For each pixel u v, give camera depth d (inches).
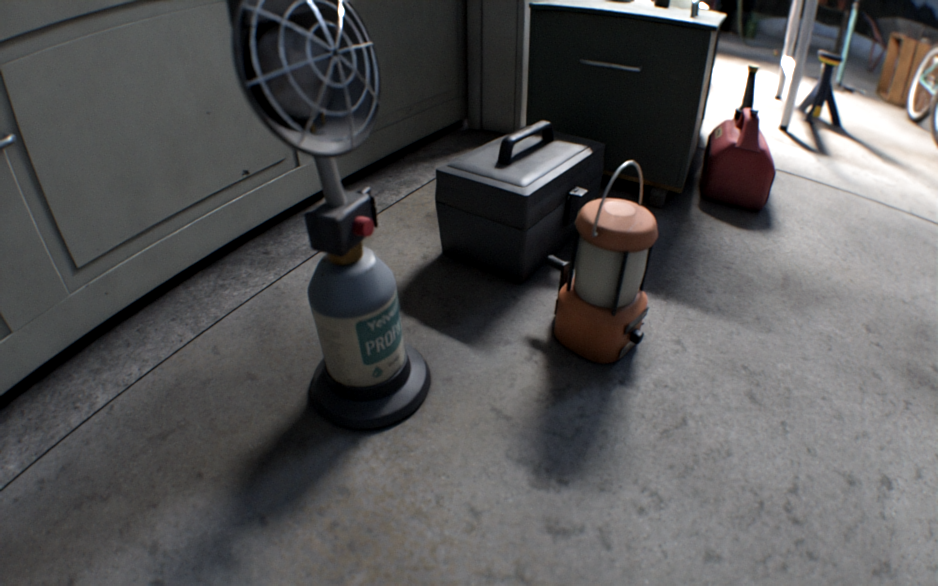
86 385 23.54
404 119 47.18
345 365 21.09
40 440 20.11
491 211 29.08
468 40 50.35
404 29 42.23
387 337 21.02
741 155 37.86
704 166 44.49
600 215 22.09
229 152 31.42
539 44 38.09
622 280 22.41
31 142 19.40
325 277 19.21
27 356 22.25
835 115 68.58
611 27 34.48
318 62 16.22
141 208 26.87
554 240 32.75
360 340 20.21
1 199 18.80
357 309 19.30
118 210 25.49
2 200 18.87
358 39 16.06
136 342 26.62
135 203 26.39
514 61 49.47
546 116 41.61
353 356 20.69
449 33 48.23
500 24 47.79
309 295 19.93
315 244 18.44
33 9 16.69
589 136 40.72
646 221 21.85
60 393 22.89
